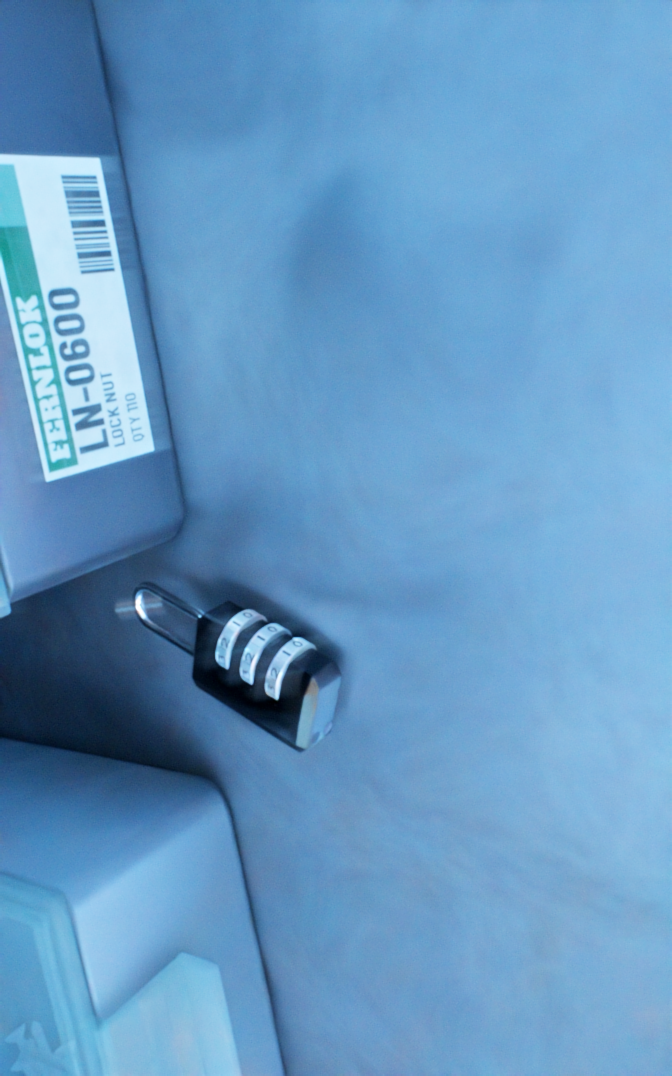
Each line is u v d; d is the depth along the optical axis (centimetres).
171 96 20.0
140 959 23.1
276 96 18.5
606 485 16.9
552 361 16.8
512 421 17.6
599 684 18.1
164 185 20.8
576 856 19.6
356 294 18.7
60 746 29.8
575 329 16.4
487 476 18.2
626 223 15.4
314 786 23.6
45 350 19.7
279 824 24.8
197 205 20.4
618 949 19.6
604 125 15.2
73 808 25.3
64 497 20.3
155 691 26.2
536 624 18.5
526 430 17.4
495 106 16.1
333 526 20.8
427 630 20.1
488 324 17.3
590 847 19.3
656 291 15.4
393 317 18.4
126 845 23.2
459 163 16.8
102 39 20.6
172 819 24.2
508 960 21.5
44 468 19.8
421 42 16.6
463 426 18.2
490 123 16.2
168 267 21.4
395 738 21.5
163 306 21.9
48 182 19.5
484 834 20.8
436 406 18.4
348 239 18.5
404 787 21.8
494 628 19.1
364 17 17.0
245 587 23.0
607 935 19.7
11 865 23.1
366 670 21.5
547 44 15.4
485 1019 22.4
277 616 22.6
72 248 20.0
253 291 20.2
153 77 20.1
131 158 21.1
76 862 22.6
